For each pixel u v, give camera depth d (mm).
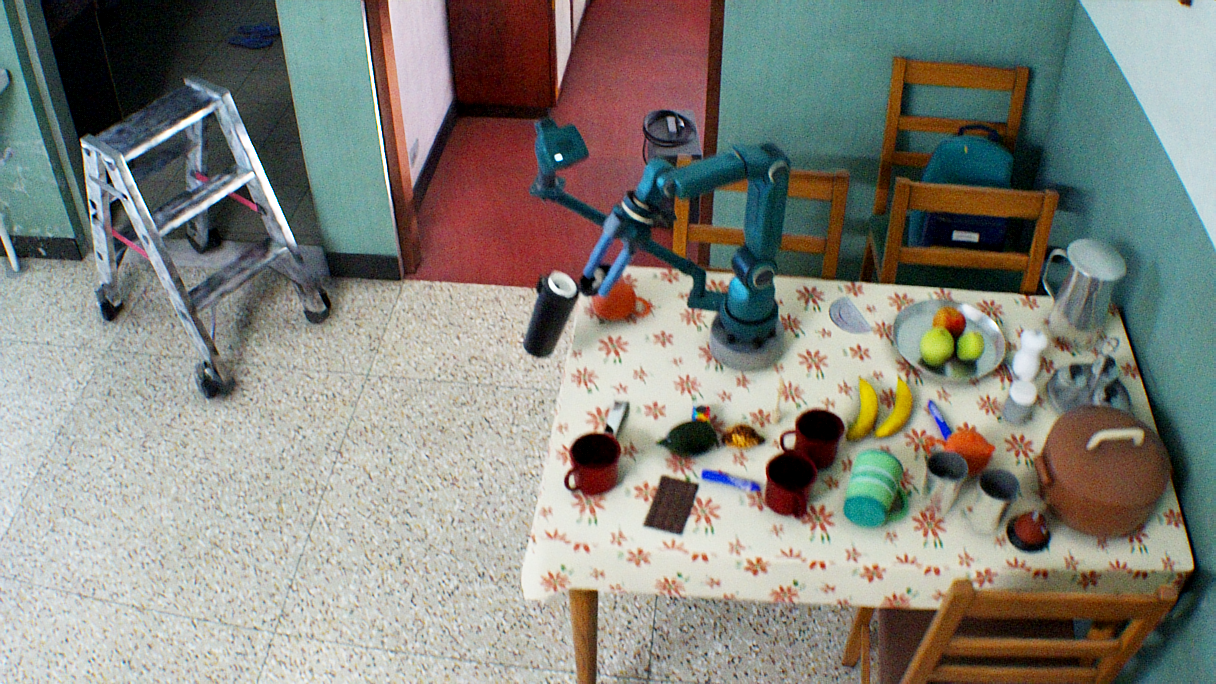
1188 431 1835
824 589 1802
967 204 2312
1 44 3064
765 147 1863
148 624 2514
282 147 4169
